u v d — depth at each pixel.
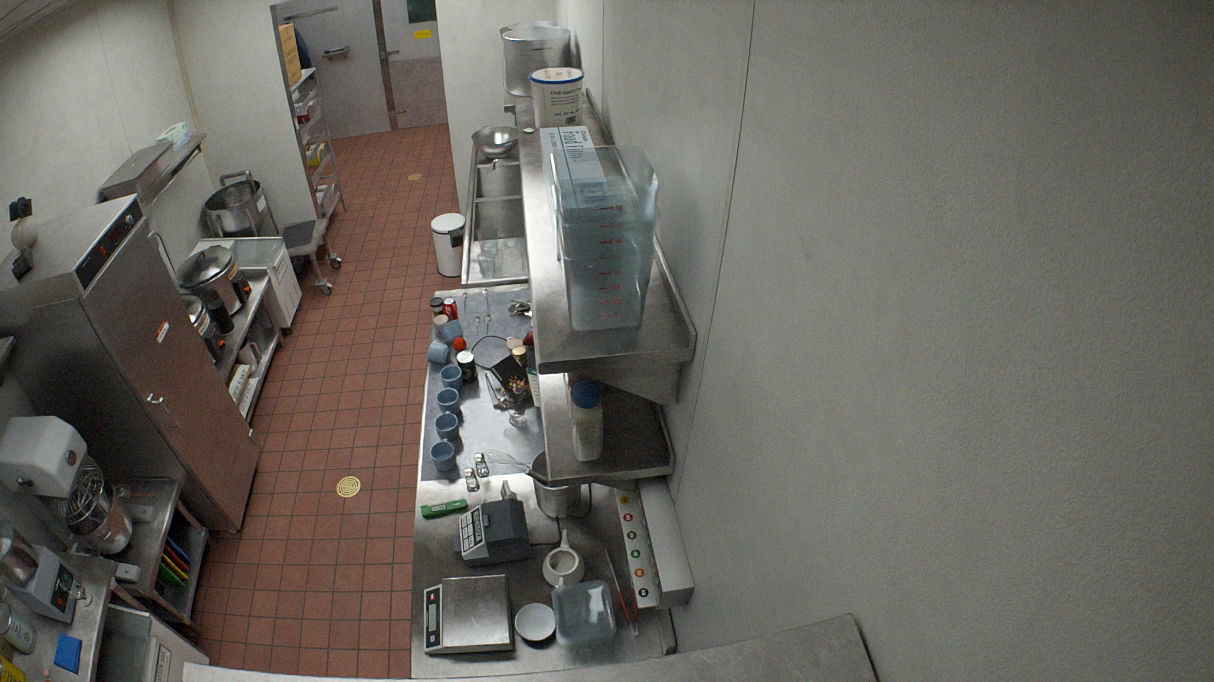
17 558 1.140
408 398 3.439
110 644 1.792
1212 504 0.138
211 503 2.374
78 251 1.547
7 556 1.091
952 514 0.380
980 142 0.318
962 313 0.364
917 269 0.415
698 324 1.065
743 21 0.678
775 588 0.754
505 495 1.854
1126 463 0.211
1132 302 0.207
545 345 1.099
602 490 1.929
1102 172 0.216
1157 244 0.183
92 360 1.707
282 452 3.093
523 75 2.395
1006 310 0.317
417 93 6.588
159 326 2.049
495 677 0.482
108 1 2.156
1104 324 0.230
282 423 3.261
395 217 5.118
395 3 5.786
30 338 1.572
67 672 1.156
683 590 1.222
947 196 0.365
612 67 1.653
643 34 1.221
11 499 1.539
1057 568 0.259
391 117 6.727
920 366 0.422
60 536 1.724
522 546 1.667
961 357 0.369
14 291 1.421
